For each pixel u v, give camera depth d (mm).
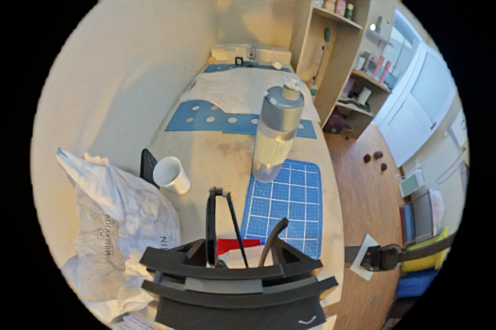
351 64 750
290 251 90
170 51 420
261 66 815
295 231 309
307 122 516
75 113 100
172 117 506
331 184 383
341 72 923
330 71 1108
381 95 955
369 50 780
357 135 1516
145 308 135
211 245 76
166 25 303
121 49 170
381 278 568
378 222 950
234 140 455
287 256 93
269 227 314
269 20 821
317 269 69
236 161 413
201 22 572
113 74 188
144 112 382
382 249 265
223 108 528
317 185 377
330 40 869
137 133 363
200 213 327
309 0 392
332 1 353
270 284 56
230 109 526
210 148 435
